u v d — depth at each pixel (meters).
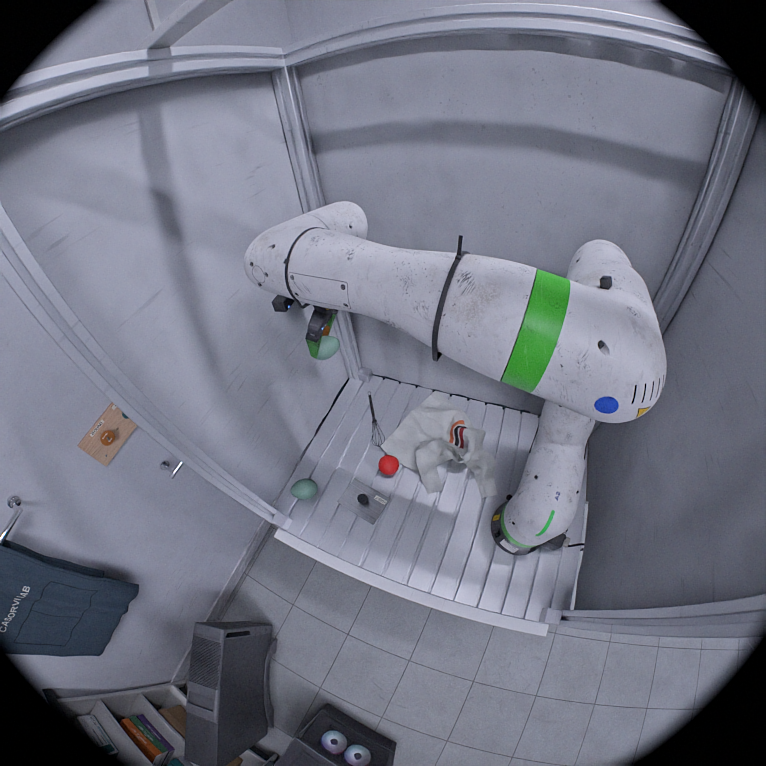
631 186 0.339
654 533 0.336
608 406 0.213
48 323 0.201
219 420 0.545
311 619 1.173
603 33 0.174
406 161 0.492
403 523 0.719
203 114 0.317
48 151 0.154
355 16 0.625
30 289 0.177
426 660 0.990
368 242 0.322
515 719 0.711
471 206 0.512
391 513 0.730
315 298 0.348
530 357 0.233
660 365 0.186
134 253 0.310
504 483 0.740
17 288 0.160
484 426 0.869
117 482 0.686
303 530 0.728
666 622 0.196
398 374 1.008
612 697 0.647
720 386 0.267
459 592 0.570
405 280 0.280
